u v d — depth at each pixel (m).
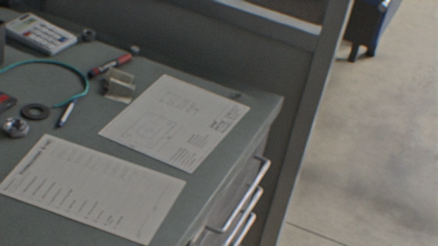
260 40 2.182
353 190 3.290
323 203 3.206
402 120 3.710
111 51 2.117
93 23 2.361
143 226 1.645
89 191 1.702
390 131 3.633
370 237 3.093
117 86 1.976
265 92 2.066
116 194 1.706
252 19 2.148
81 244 1.587
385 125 3.663
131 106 1.945
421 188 3.356
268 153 2.340
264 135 2.017
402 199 3.287
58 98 1.934
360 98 3.802
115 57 2.098
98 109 1.922
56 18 2.204
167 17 2.258
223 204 1.875
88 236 1.606
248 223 2.046
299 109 2.220
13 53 2.052
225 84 2.070
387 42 4.230
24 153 1.769
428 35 4.343
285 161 2.315
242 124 1.951
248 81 2.254
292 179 2.335
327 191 3.264
